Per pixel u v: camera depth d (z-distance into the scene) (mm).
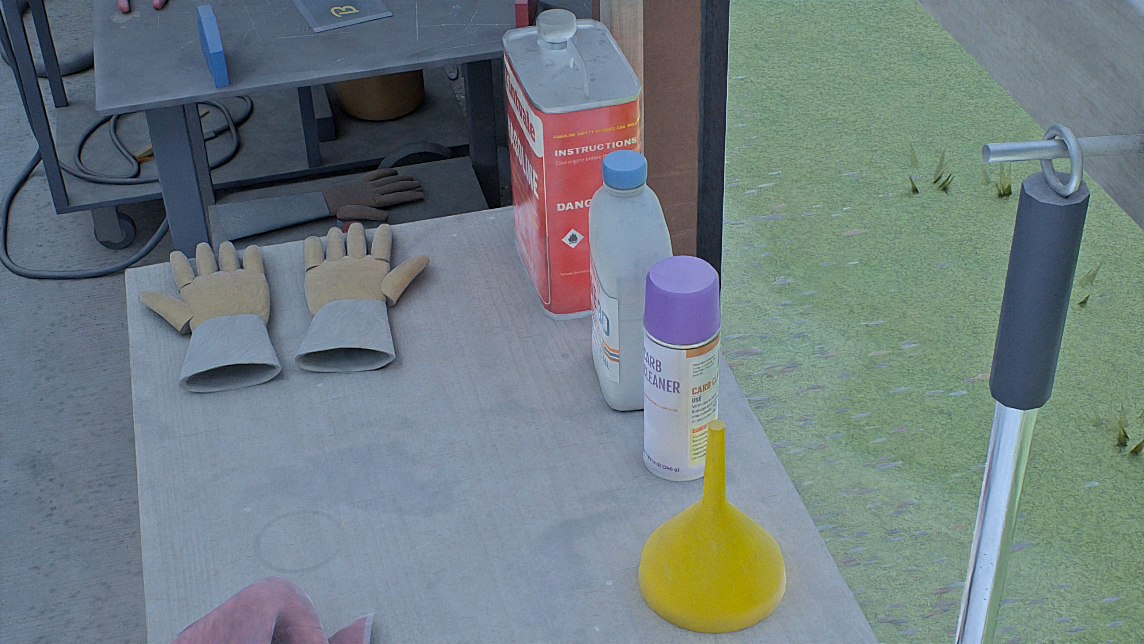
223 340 1561
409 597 1321
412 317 1629
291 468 1452
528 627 1291
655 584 1292
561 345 1584
